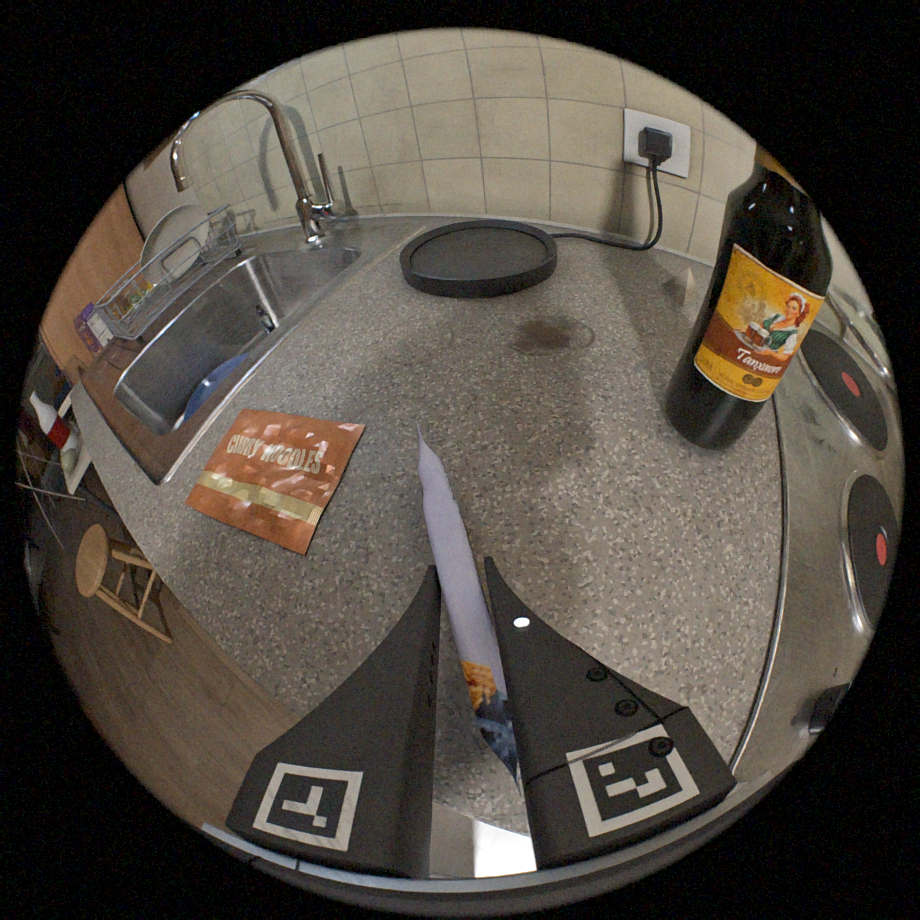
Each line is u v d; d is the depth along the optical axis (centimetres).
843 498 15.5
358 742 5.4
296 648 17.0
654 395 23.4
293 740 5.3
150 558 20.9
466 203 44.2
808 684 10.5
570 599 17.0
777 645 12.7
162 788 60.7
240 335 58.9
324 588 18.8
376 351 29.3
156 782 61.7
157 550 21.2
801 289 8.7
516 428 23.1
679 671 14.1
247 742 82.4
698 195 27.3
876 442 16.4
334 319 33.4
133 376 41.2
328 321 33.3
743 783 8.9
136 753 68.6
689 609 15.6
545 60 18.8
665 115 19.6
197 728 83.4
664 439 21.3
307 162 44.3
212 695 91.3
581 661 7.0
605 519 19.1
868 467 16.3
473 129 32.8
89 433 33.1
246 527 21.2
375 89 28.8
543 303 30.6
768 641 13.5
